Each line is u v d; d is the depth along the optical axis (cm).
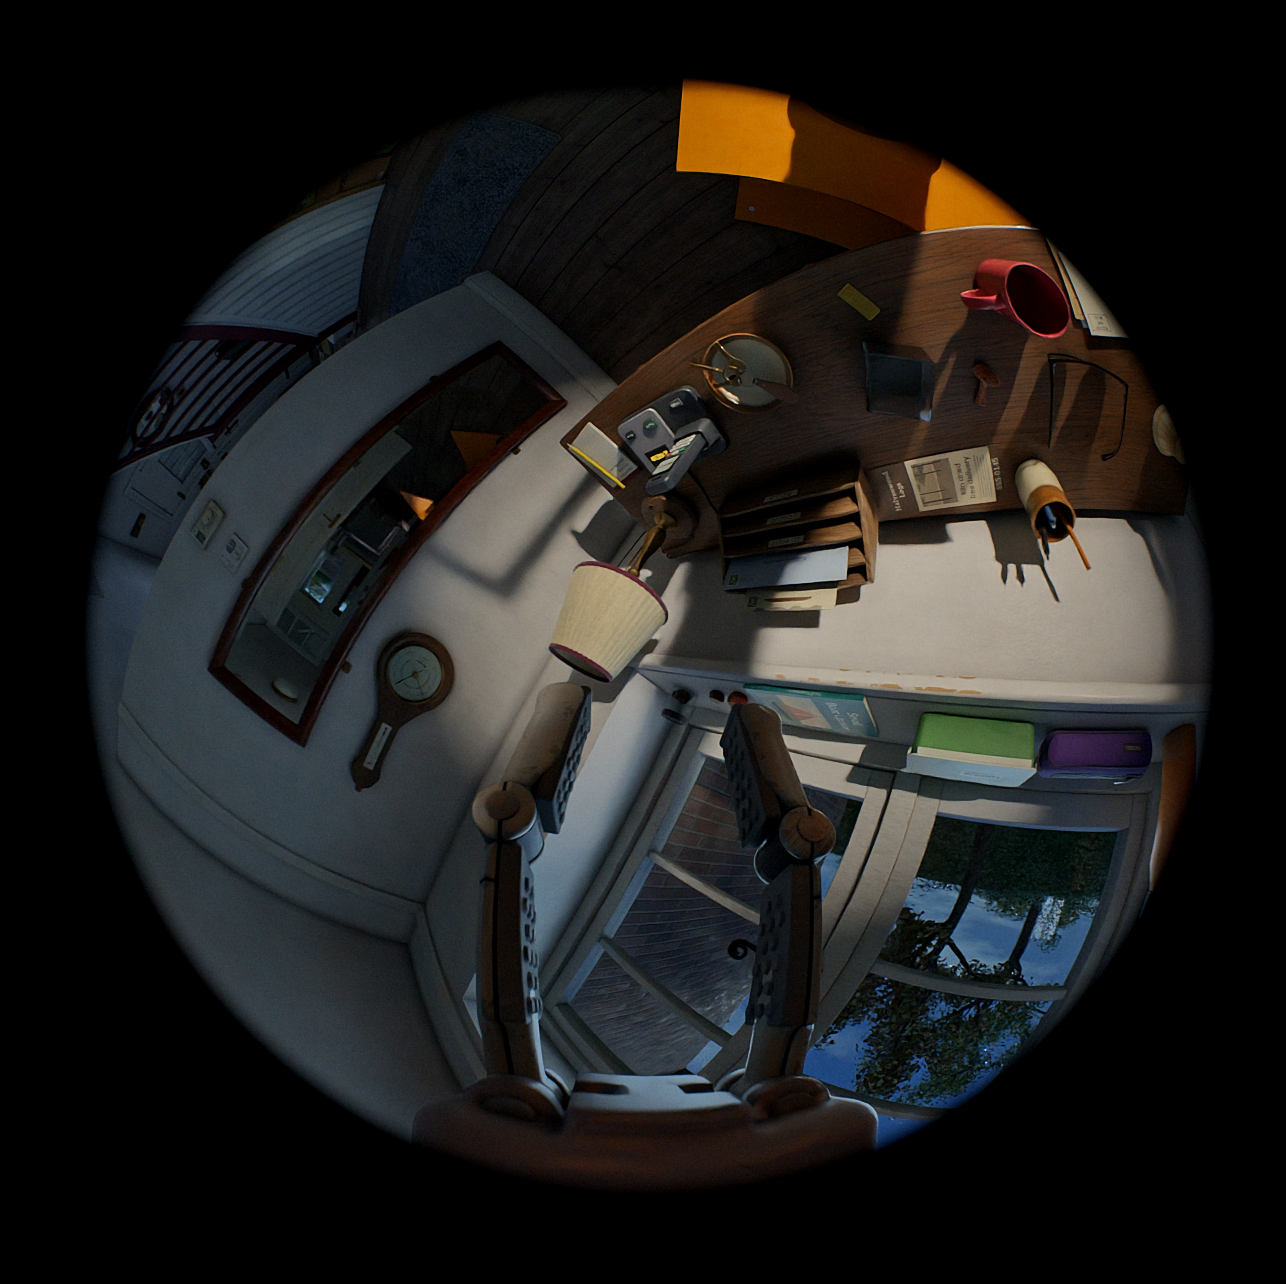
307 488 55.4
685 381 41.7
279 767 50.7
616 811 71.4
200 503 27.7
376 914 61.7
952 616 32.9
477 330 80.1
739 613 62.1
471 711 92.7
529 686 105.4
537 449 103.1
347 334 100.8
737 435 47.1
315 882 50.0
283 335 47.3
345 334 100.0
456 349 77.1
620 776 72.1
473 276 69.6
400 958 56.3
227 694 40.3
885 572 44.2
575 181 32.6
